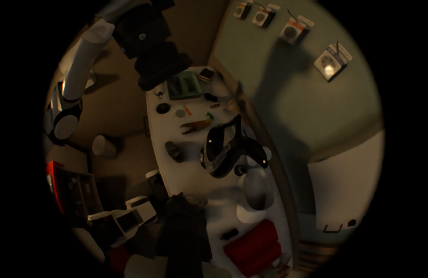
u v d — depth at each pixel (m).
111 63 0.311
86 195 0.352
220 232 0.288
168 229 0.106
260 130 0.470
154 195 0.827
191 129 0.406
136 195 0.761
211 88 0.552
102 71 0.303
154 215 0.442
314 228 0.172
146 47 0.090
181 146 0.388
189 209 0.193
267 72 0.308
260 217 0.304
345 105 0.103
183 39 0.438
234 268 0.193
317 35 0.075
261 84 0.356
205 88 0.540
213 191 0.353
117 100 0.588
